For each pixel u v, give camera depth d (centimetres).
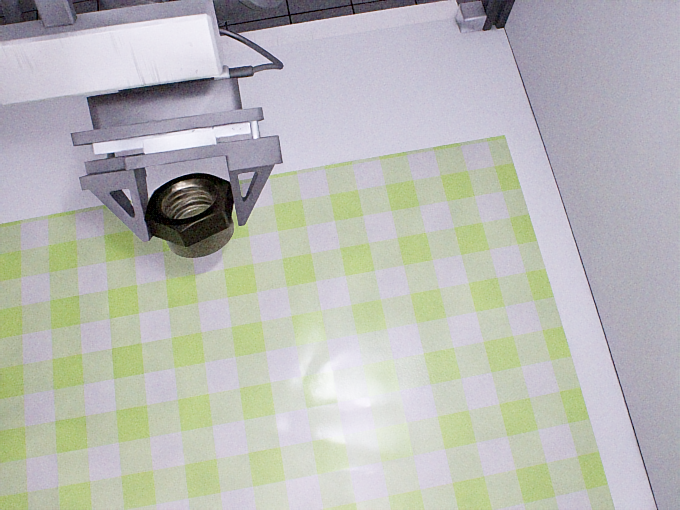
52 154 65.2
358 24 70.4
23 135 66.0
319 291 59.8
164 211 33.7
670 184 43.1
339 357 57.7
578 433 55.2
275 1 28.1
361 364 57.5
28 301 59.8
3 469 54.7
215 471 54.6
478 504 53.4
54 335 58.7
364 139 65.2
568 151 59.1
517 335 58.2
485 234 61.5
